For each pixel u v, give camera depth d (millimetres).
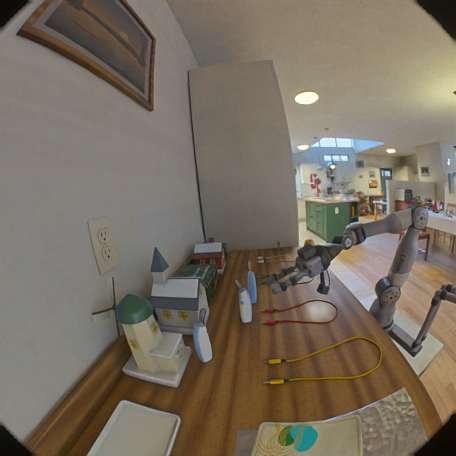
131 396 215
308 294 530
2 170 110
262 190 1077
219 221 1147
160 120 632
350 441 73
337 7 394
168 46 639
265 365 295
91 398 160
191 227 952
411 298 1153
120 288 374
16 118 110
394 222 323
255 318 461
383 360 199
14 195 138
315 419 145
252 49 1140
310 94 1891
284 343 348
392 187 3215
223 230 1154
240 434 147
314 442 100
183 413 192
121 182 413
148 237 531
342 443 76
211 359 329
